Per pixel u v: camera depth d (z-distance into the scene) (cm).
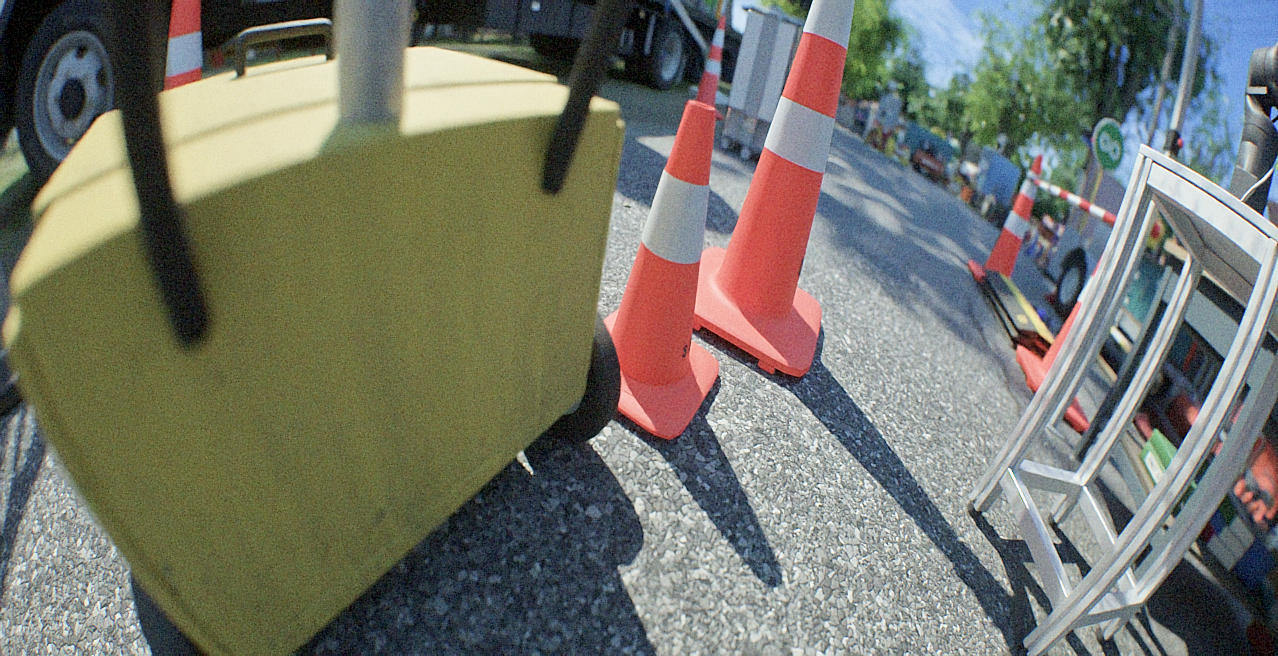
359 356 22.9
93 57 52.8
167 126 7.6
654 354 73.1
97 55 55.2
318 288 18.9
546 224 35.7
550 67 461.2
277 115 20.0
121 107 5.3
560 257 39.4
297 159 15.4
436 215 25.0
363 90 19.5
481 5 253.1
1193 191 23.0
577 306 45.7
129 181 6.6
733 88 261.7
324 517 23.1
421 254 25.0
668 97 456.0
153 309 10.1
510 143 28.4
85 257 6.2
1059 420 104.0
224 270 13.4
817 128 83.8
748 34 244.2
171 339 11.2
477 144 25.8
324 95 23.6
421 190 23.2
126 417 9.1
